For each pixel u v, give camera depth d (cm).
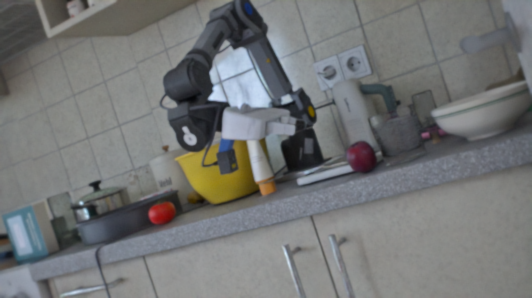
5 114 231.6
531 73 72.1
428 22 152.0
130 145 204.9
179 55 189.2
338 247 105.9
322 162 144.8
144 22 187.2
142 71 197.1
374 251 107.1
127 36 197.6
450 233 100.1
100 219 141.3
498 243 96.8
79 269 137.4
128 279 136.4
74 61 210.3
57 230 203.5
